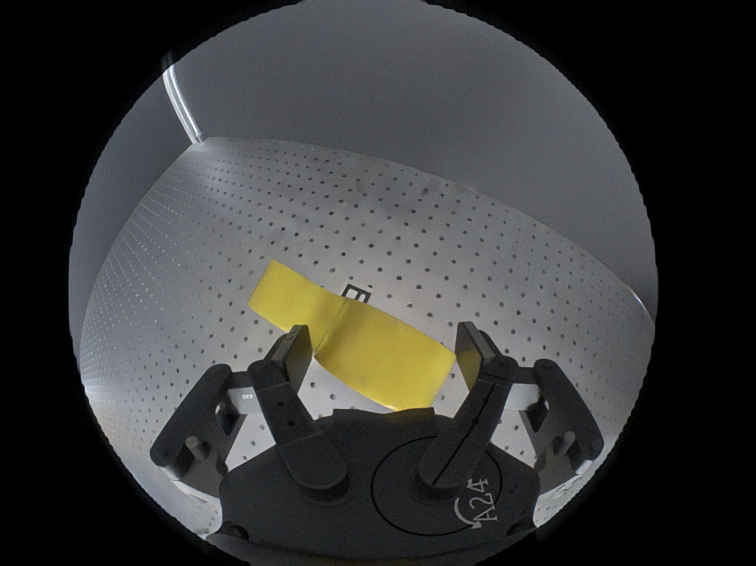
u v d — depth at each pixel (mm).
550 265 292
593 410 200
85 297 348
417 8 113
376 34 183
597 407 199
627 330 232
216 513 189
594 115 106
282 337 127
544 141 210
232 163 448
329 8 140
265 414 63
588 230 262
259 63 272
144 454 217
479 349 100
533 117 192
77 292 300
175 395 264
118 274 374
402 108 286
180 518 159
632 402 164
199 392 75
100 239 371
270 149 448
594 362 228
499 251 307
